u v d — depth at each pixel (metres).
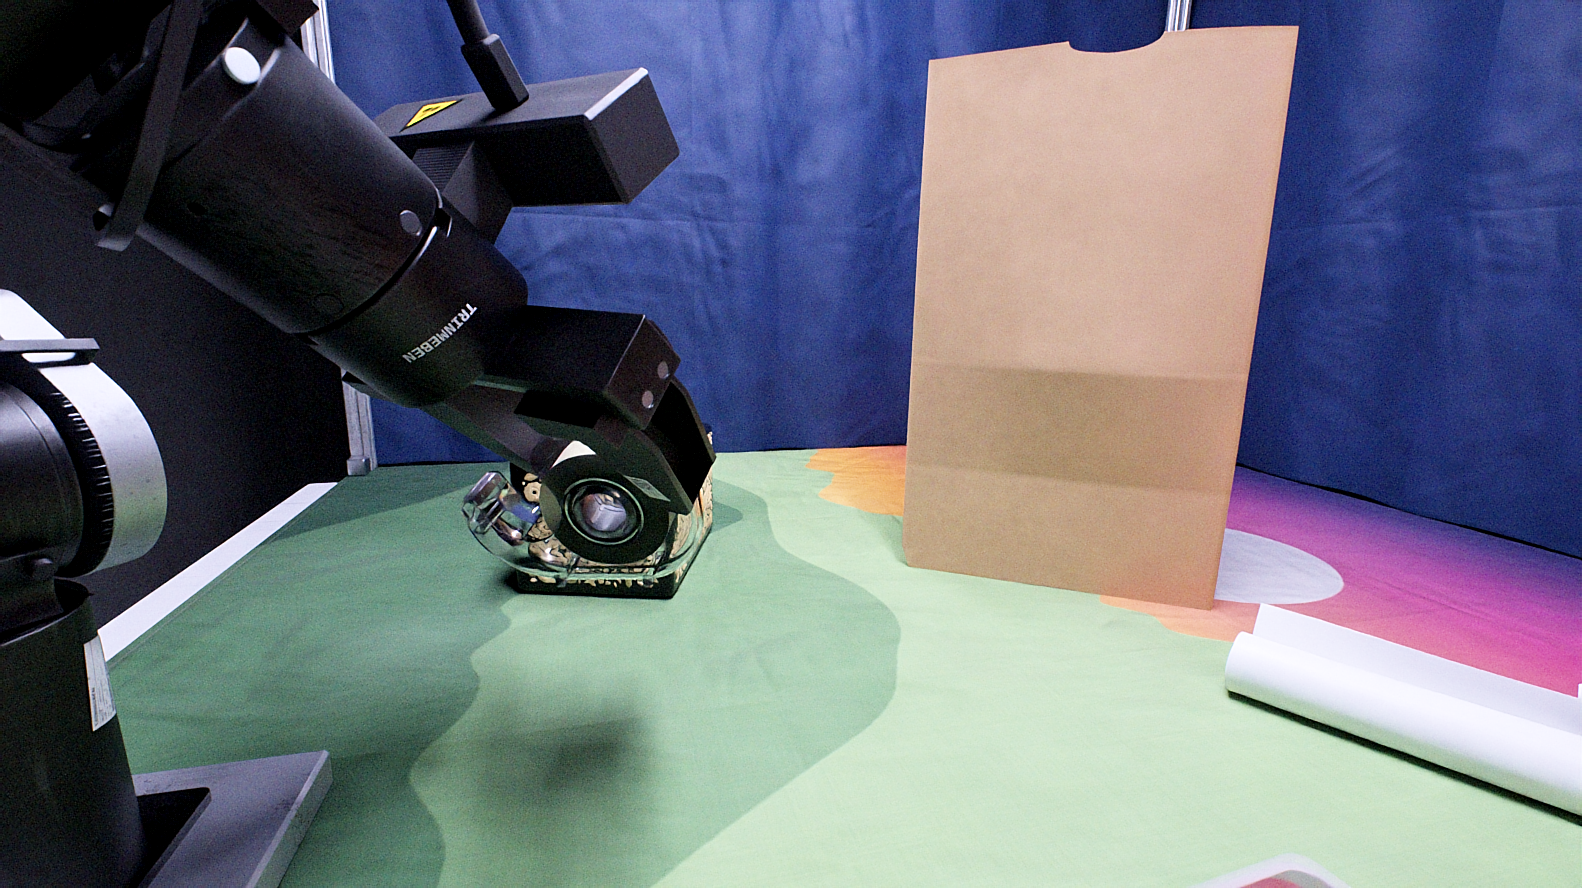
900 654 0.403
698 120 0.824
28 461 0.187
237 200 0.160
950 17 0.868
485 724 0.331
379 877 0.245
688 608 0.456
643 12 0.786
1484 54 0.626
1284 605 0.477
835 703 0.354
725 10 0.802
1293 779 0.303
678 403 0.242
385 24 0.728
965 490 0.508
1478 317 0.638
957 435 0.502
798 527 0.618
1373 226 0.728
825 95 0.850
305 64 0.169
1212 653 0.410
